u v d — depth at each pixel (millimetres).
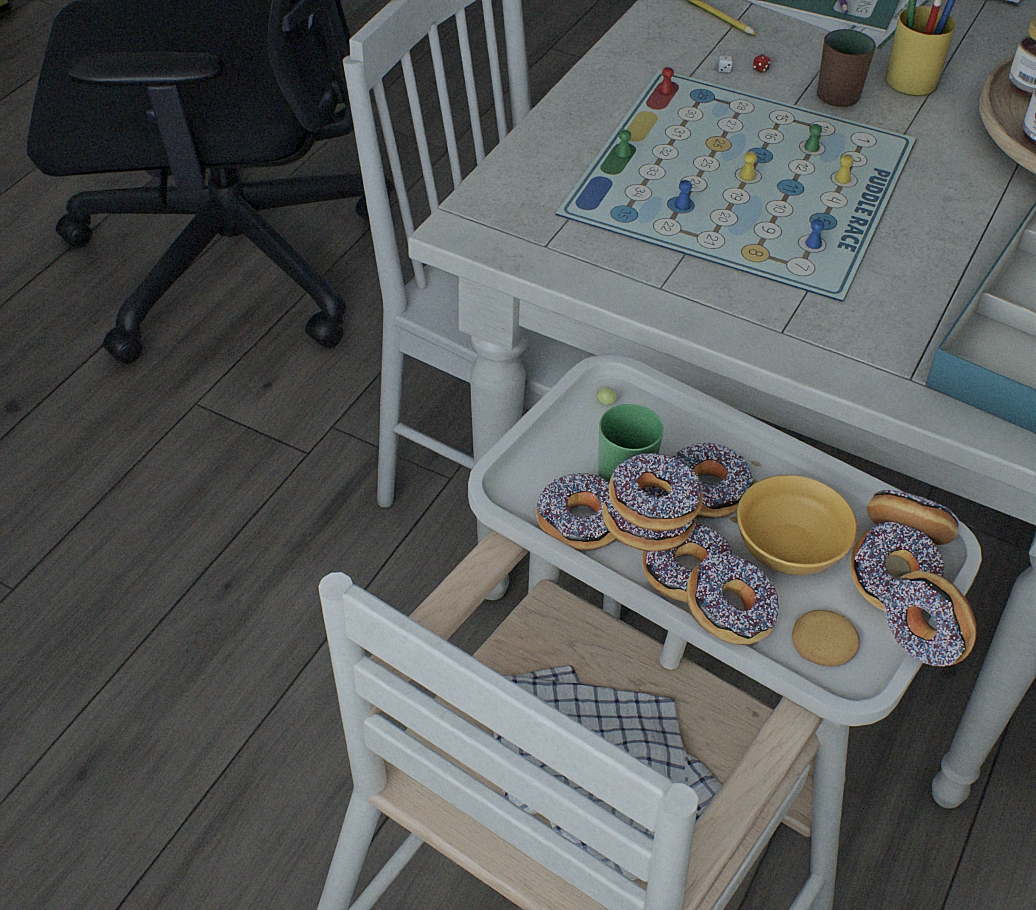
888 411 1523
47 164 2369
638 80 1951
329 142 3126
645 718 1458
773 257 1691
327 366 2641
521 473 1470
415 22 1900
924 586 1257
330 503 2413
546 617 1552
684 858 1071
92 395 2575
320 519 2388
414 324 2053
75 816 2003
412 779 1412
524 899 1331
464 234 1712
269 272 2820
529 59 3375
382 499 2395
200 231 2682
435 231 1714
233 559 2326
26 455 2471
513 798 1383
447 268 1705
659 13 2075
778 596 1370
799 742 1271
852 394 1540
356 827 1441
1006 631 1742
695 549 1383
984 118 1859
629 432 1462
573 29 3472
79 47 2564
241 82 2490
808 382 1551
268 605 2264
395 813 1390
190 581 2293
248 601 2268
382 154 3099
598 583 1368
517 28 2102
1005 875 1975
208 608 2257
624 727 1442
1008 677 1783
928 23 1870
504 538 1423
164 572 2304
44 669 2170
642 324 1609
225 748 2085
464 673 1090
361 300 2769
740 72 1972
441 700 1476
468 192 1769
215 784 2044
